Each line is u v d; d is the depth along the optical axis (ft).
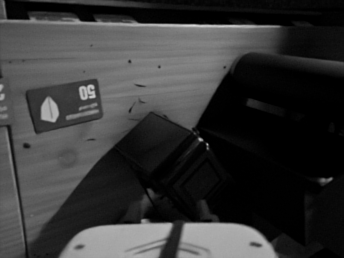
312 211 1.295
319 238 2.804
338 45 2.247
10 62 1.144
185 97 1.632
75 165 1.404
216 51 1.655
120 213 1.623
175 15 2.300
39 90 1.225
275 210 1.431
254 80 1.597
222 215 1.921
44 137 1.292
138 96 1.475
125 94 1.434
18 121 1.219
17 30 1.128
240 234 0.507
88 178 1.459
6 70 1.146
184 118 1.670
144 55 1.429
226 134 1.586
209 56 1.639
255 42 1.792
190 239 0.485
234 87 1.748
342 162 1.228
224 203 1.832
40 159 1.310
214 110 1.775
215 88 1.729
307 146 1.365
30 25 1.146
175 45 1.505
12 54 1.142
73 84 1.289
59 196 1.407
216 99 1.758
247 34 1.740
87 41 1.272
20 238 1.366
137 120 1.509
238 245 0.471
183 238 0.488
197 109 1.702
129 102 1.458
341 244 2.633
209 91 1.711
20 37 1.140
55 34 1.200
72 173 1.408
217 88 1.737
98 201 1.527
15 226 1.338
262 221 1.690
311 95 1.345
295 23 2.858
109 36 1.316
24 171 1.289
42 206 1.377
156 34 1.432
